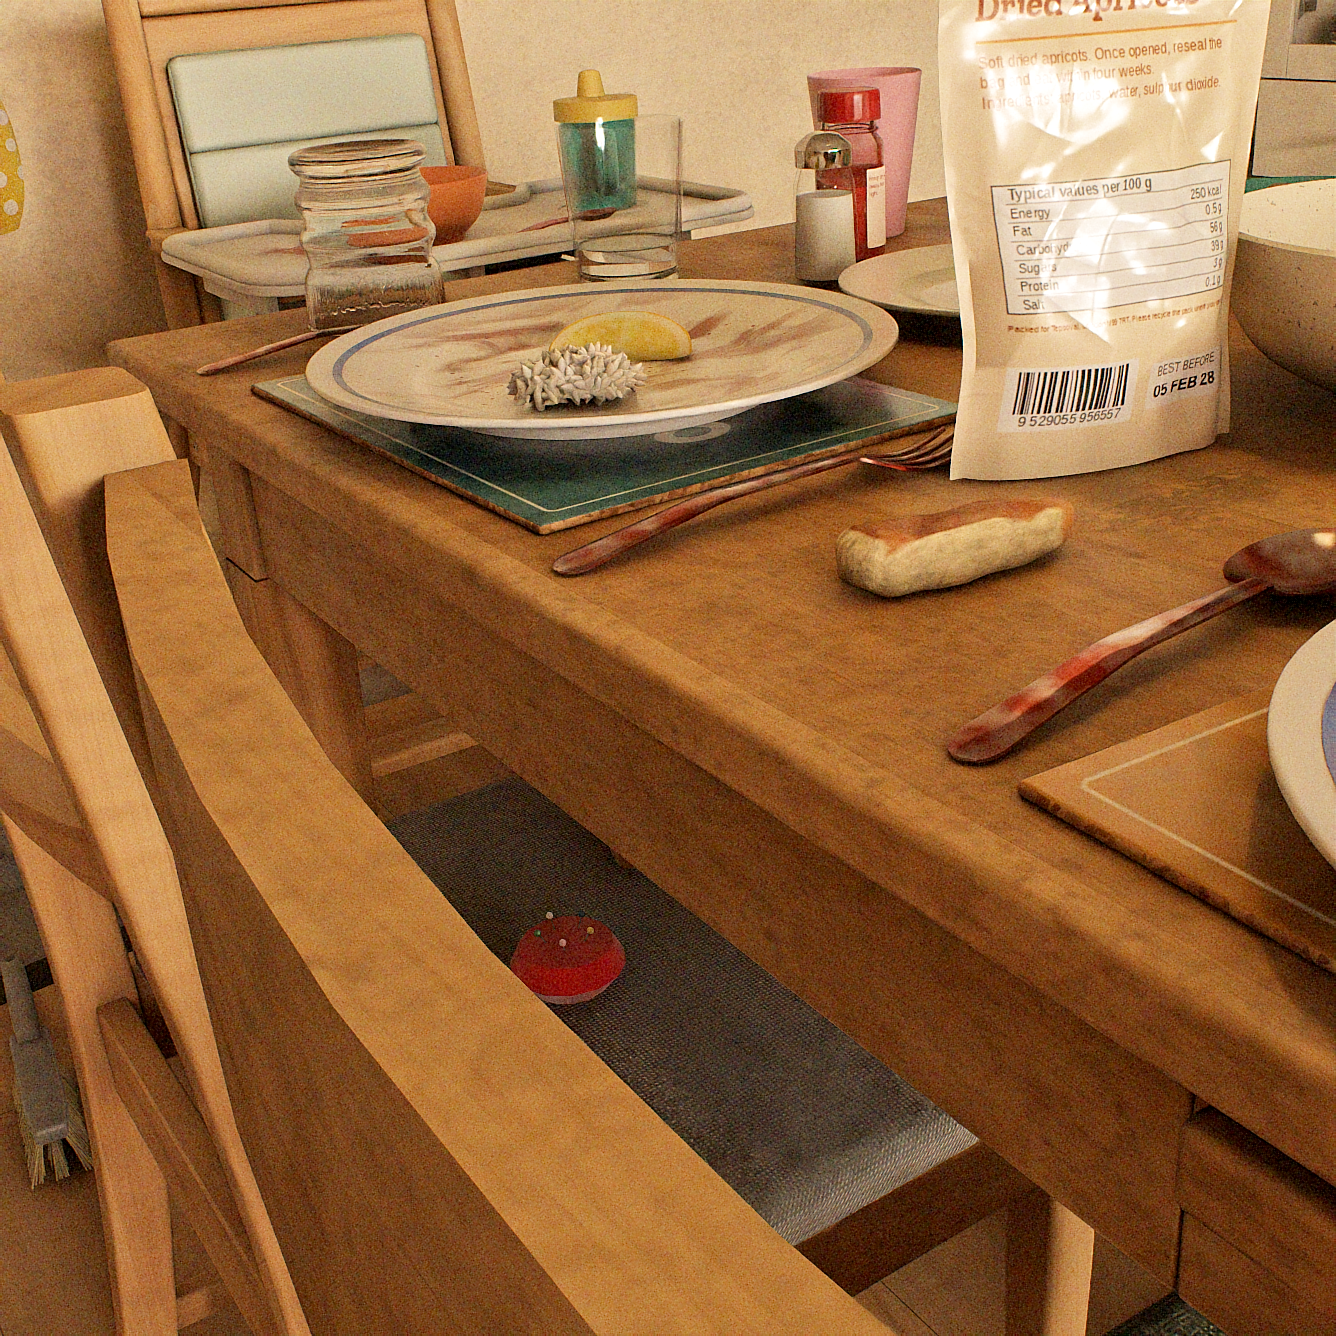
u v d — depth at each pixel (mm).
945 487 608
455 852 956
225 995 195
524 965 807
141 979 916
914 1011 483
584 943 813
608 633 499
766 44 2212
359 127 1653
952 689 449
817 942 520
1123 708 432
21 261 1784
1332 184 723
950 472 612
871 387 727
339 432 719
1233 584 478
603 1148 114
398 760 1393
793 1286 102
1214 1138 324
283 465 713
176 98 1560
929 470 625
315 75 1619
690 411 624
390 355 768
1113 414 600
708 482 619
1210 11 578
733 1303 101
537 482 628
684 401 696
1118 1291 1209
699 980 823
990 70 556
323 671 984
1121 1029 336
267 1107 180
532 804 1006
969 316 591
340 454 696
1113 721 425
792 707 444
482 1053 125
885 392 718
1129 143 572
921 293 888
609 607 519
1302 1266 310
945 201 1220
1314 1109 296
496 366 774
